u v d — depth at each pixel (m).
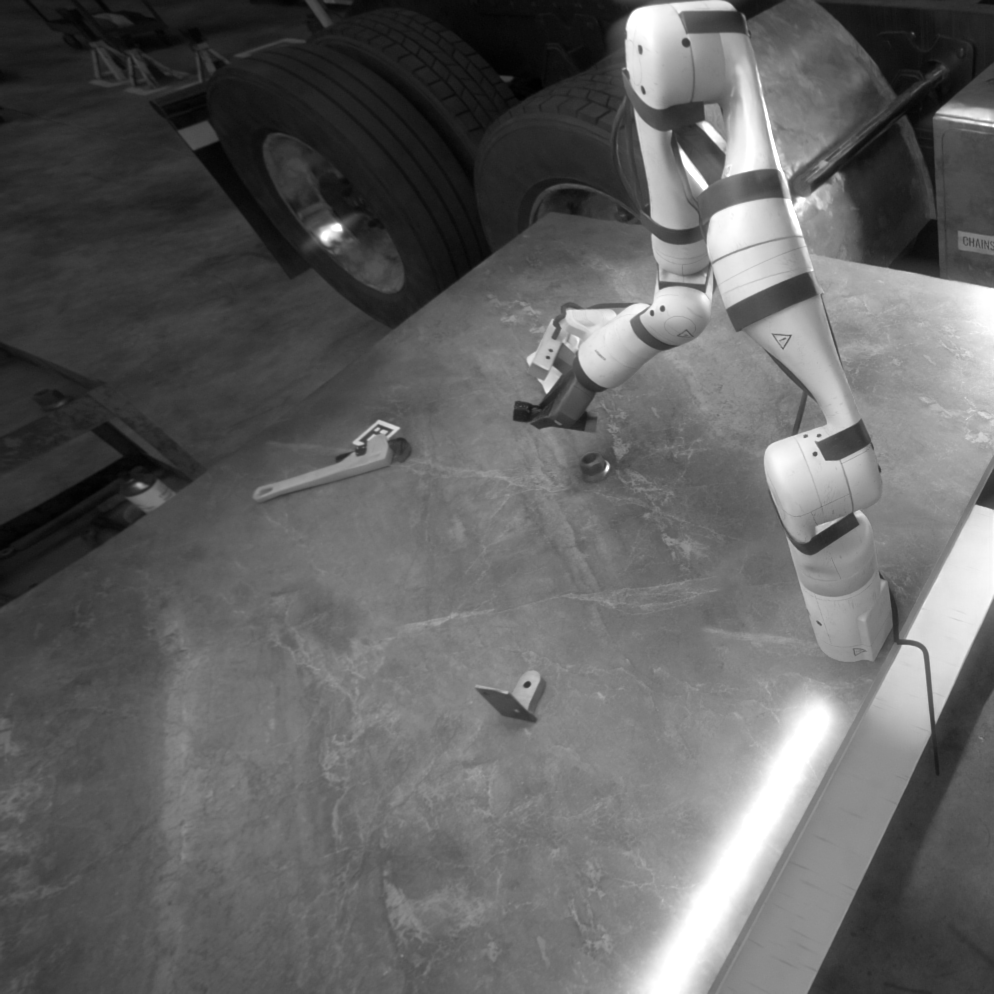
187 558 1.140
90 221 4.001
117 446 1.798
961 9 1.916
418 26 2.357
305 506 1.204
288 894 0.797
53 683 0.997
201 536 1.171
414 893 0.794
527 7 2.433
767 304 0.708
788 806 0.852
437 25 2.393
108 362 3.056
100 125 5.034
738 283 0.707
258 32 6.548
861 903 1.559
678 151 0.729
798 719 0.923
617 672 0.975
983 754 1.766
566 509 1.167
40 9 7.225
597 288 1.576
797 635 1.001
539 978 0.735
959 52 1.956
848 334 1.414
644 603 1.045
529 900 0.788
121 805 0.875
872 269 1.554
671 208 0.796
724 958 0.746
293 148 2.419
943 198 1.749
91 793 0.887
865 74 1.886
